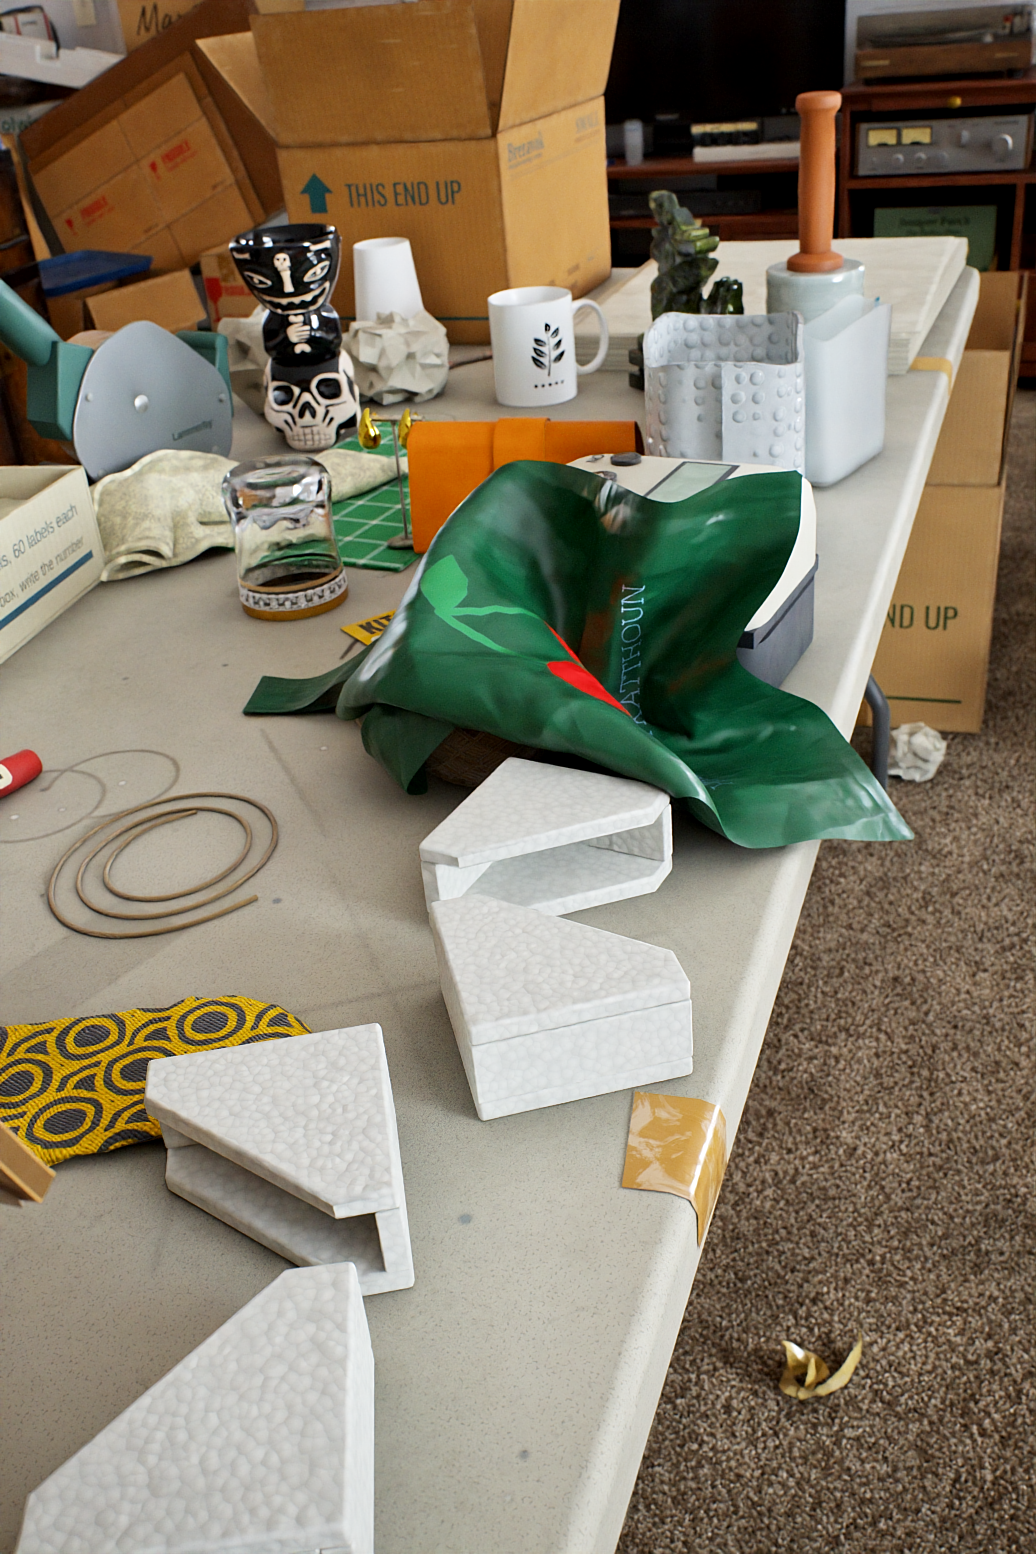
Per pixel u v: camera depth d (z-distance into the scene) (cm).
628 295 162.2
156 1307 47.6
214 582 104.6
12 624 95.8
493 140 149.7
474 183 152.6
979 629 215.4
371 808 74.7
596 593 75.9
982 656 217.3
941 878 192.0
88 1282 48.7
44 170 424.4
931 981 173.5
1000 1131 151.2
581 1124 53.4
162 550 105.2
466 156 151.5
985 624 214.7
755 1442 122.6
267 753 80.9
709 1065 55.6
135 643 96.0
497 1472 41.4
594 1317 45.8
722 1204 145.5
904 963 177.0
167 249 418.8
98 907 68.2
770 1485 119.6
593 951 55.0
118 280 404.6
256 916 66.9
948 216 380.6
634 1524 117.1
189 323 389.2
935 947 179.0
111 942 66.1
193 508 109.8
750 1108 157.2
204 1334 46.5
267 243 129.5
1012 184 391.4
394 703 70.3
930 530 210.1
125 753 82.3
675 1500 119.1
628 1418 43.3
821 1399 126.1
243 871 70.4
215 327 401.5
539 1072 53.3
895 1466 120.1
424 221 156.7
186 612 100.1
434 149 152.4
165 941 65.8
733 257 176.3
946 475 205.2
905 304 147.6
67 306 365.5
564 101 165.0
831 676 83.5
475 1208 50.2
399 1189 45.9
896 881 193.0
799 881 68.3
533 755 74.1
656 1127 52.8
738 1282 137.1
